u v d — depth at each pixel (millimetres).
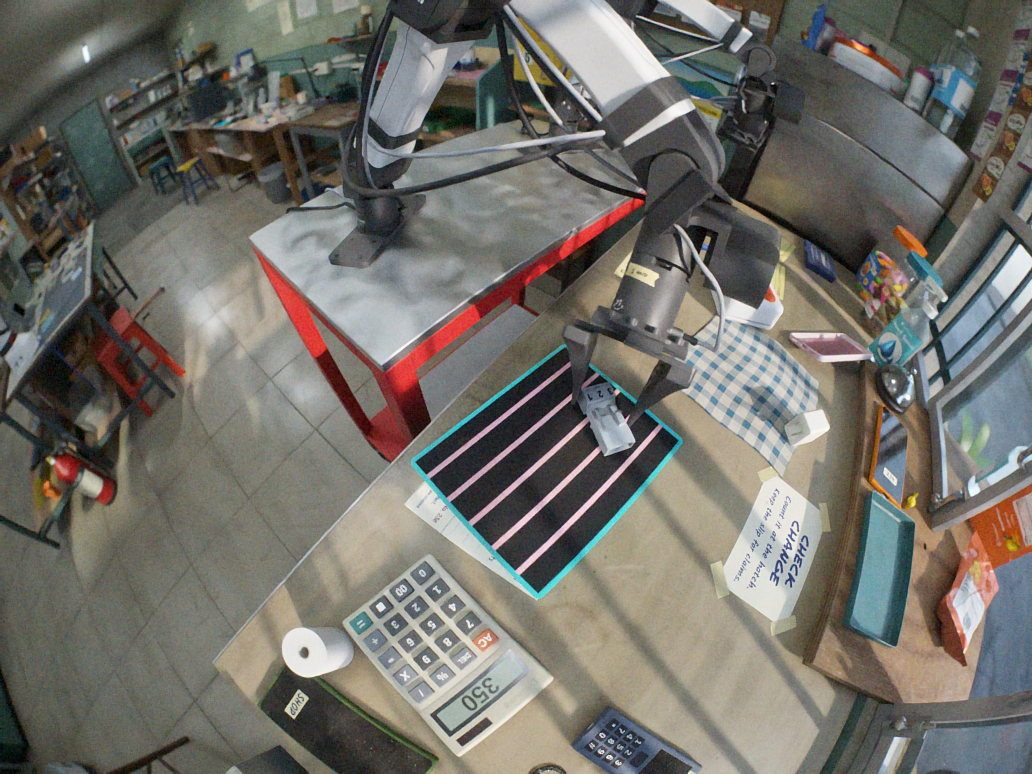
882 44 356
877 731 156
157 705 633
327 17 1343
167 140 3431
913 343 374
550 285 1856
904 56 329
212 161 2798
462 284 447
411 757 201
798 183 613
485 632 263
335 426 1378
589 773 204
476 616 271
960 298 404
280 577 1044
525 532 322
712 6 320
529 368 425
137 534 1010
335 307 422
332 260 461
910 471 329
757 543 319
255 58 1907
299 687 222
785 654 252
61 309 738
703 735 217
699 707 233
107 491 1020
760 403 413
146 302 1755
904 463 326
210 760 577
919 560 260
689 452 375
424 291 439
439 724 215
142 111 2857
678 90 187
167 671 737
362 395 1461
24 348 560
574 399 375
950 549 258
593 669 260
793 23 525
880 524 291
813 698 219
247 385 1459
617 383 419
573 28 174
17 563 641
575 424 384
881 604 239
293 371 1510
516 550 313
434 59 242
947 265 397
